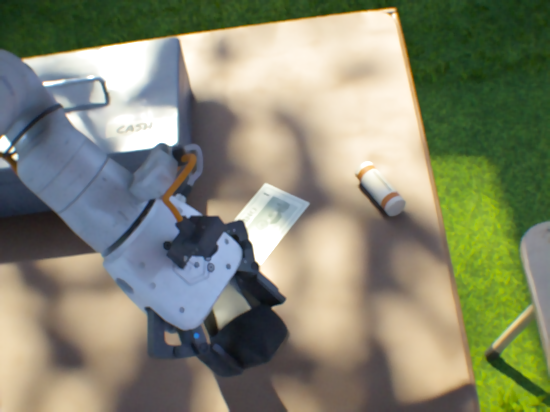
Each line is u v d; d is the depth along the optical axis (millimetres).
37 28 2645
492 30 2458
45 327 1195
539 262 1484
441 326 1133
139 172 936
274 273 1206
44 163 888
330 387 1102
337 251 1215
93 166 904
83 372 1150
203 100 1401
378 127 1332
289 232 1241
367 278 1186
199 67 1444
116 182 911
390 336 1133
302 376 1115
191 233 887
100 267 1242
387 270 1190
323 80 1398
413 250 1203
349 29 1458
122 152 1235
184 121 1304
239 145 1341
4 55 902
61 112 918
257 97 1392
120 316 1193
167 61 1328
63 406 1125
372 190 1242
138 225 918
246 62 1439
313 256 1215
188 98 1374
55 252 1265
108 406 1119
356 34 1450
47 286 1233
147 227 929
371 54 1420
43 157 887
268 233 1243
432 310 1148
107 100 1295
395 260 1197
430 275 1178
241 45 1463
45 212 1308
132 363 1151
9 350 1180
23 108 917
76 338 1180
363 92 1375
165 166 897
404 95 1363
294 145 1329
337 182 1282
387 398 1085
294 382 1111
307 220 1250
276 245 1231
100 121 1273
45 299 1221
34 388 1144
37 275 1245
